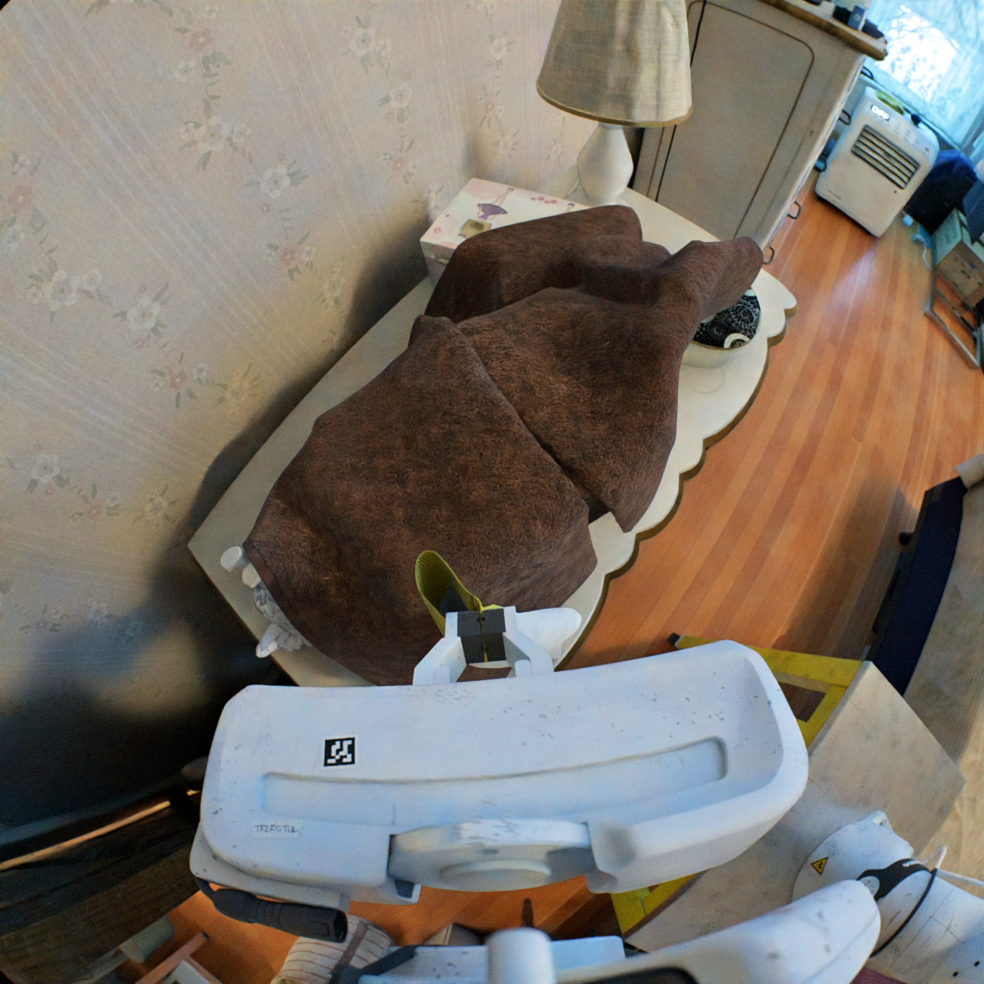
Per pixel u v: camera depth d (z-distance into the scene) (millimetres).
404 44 295
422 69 340
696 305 307
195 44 151
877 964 282
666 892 355
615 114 342
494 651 181
